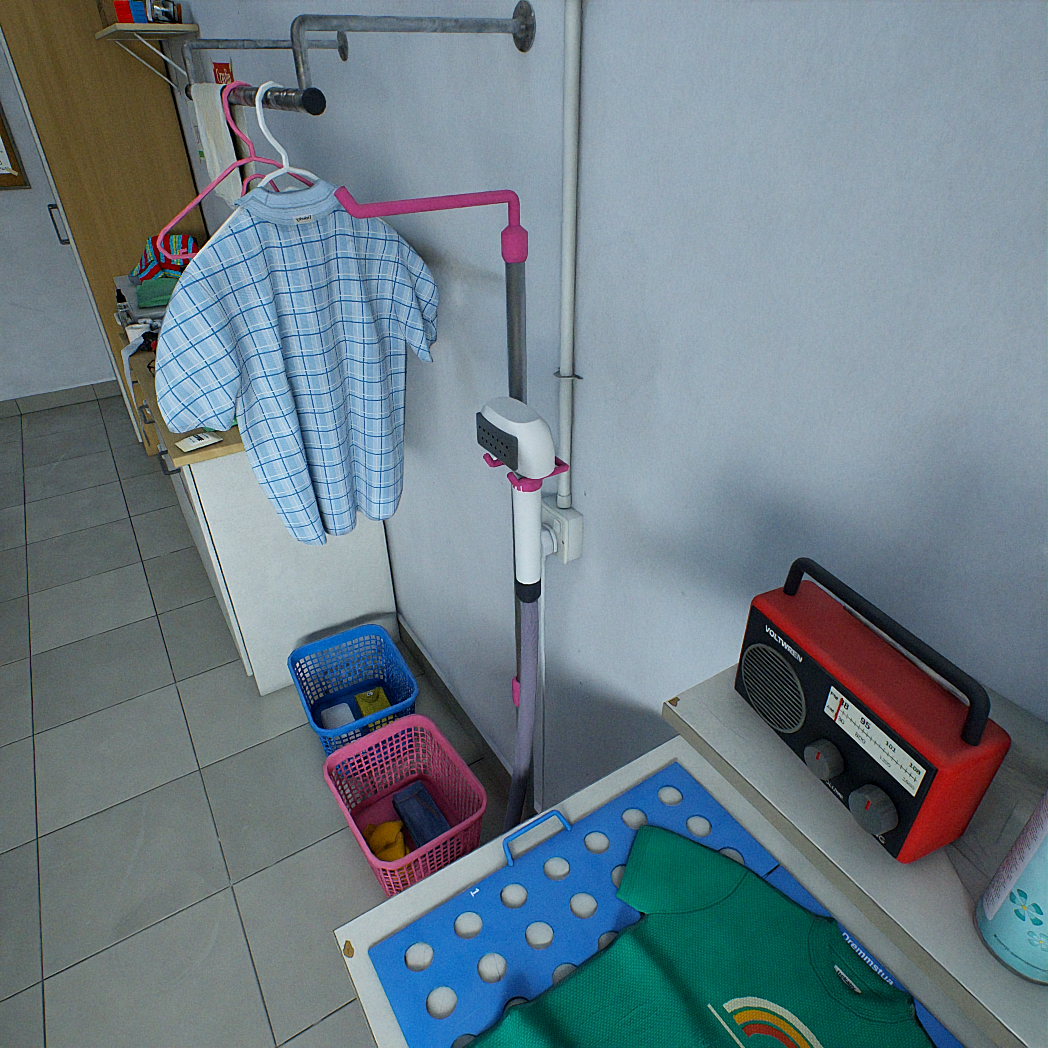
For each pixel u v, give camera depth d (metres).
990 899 0.442
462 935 0.810
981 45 0.495
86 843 1.807
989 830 0.514
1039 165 0.487
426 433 1.659
